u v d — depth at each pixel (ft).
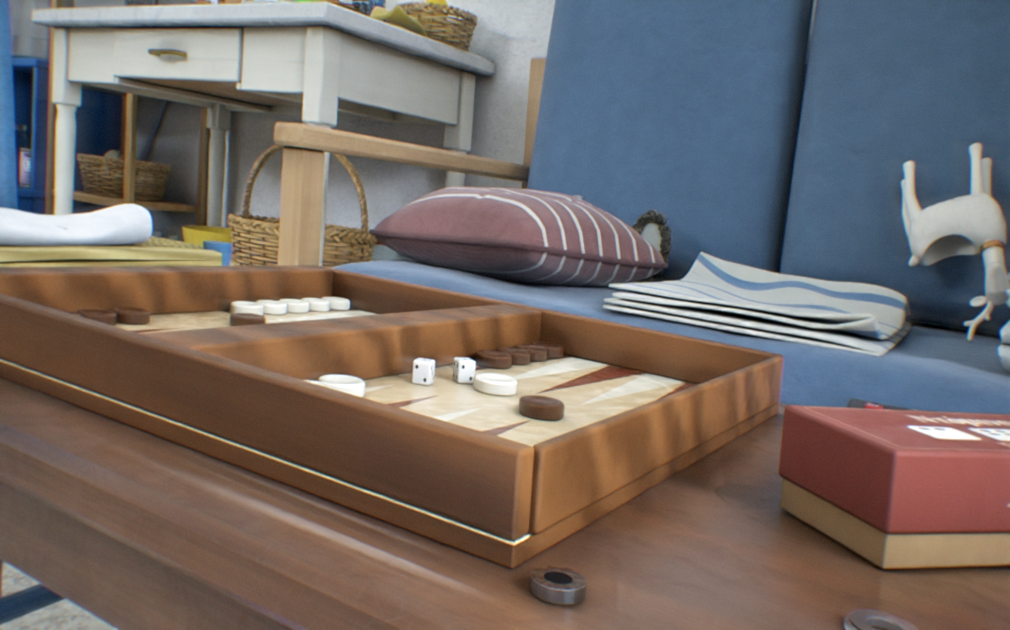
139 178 9.388
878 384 3.435
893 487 1.203
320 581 1.019
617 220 5.324
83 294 2.145
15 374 1.644
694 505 1.408
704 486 1.516
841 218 5.503
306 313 2.661
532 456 1.094
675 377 2.292
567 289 5.021
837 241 5.499
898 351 4.022
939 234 4.891
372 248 7.070
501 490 1.084
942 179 5.222
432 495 1.140
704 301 4.034
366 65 6.576
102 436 1.400
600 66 6.514
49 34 10.009
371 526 1.165
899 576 1.211
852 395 3.464
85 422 1.461
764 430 1.990
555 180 6.608
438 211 5.069
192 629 1.373
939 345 4.437
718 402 1.713
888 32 5.491
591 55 6.561
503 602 0.992
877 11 5.546
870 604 1.106
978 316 4.698
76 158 10.213
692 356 2.266
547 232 4.661
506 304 2.558
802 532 1.342
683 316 4.055
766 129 5.825
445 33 7.251
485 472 1.095
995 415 1.551
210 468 1.312
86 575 1.524
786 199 5.956
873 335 3.788
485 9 7.779
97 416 1.501
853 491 1.269
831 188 5.550
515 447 1.081
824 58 5.676
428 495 1.143
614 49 6.464
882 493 1.216
